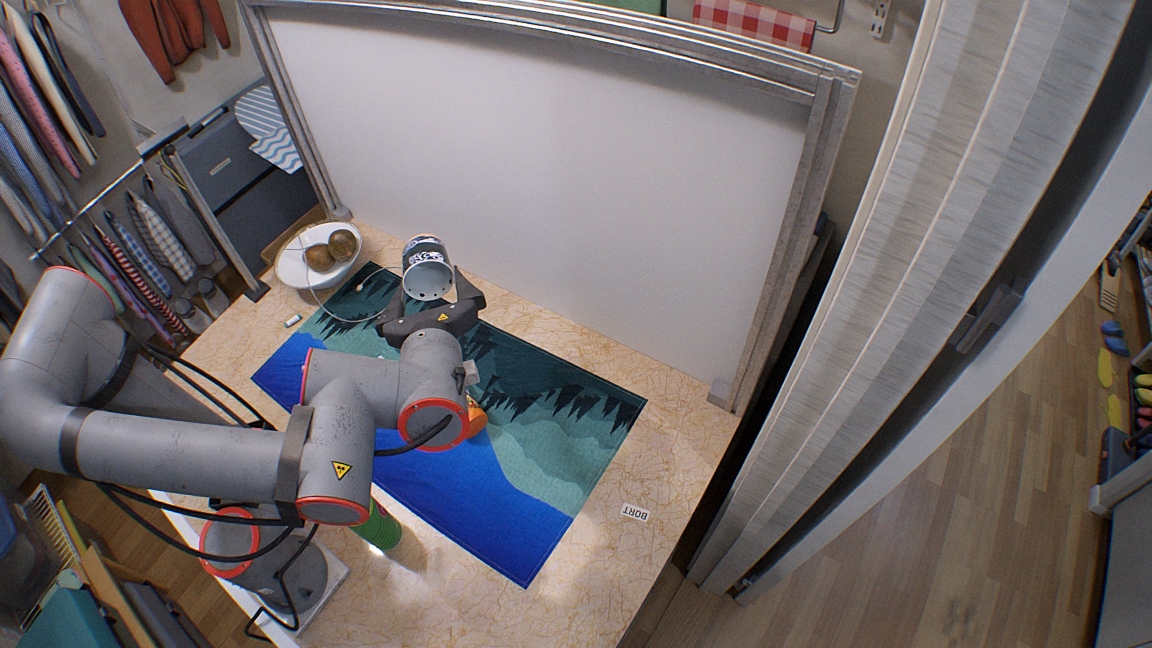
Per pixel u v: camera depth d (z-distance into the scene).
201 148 1.934
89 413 0.434
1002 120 0.302
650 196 0.829
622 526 0.929
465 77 0.855
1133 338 1.940
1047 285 0.371
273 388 1.136
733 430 1.033
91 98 1.584
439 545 0.917
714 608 1.484
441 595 0.860
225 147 2.034
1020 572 1.409
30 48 0.989
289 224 2.516
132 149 1.846
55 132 1.151
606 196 0.882
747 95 0.618
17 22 0.927
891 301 0.471
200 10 1.781
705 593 1.515
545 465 1.008
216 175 2.050
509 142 0.914
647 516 0.937
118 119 1.732
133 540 1.614
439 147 1.031
